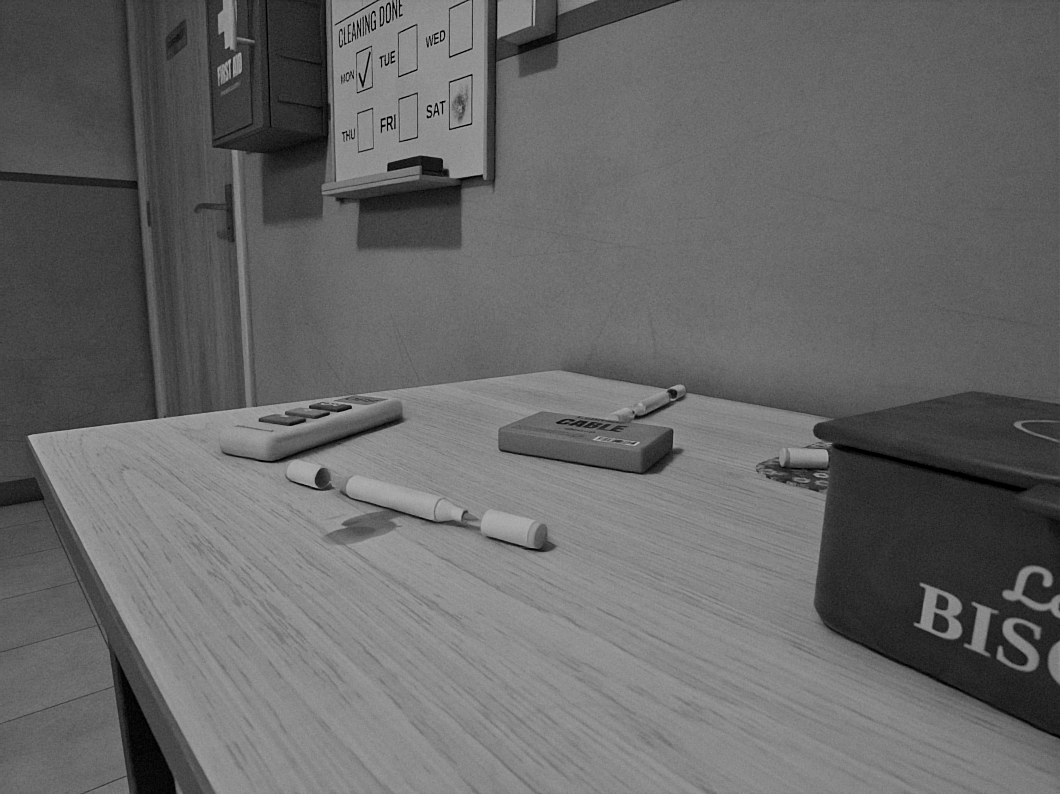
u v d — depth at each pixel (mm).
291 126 1242
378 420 542
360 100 1164
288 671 215
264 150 1460
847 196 584
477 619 251
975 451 201
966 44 502
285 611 253
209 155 1840
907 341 561
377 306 1225
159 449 470
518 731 189
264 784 167
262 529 332
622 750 182
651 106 728
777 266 641
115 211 2457
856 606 232
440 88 988
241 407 1869
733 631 245
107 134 2401
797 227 622
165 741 197
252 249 1662
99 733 1225
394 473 426
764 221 646
